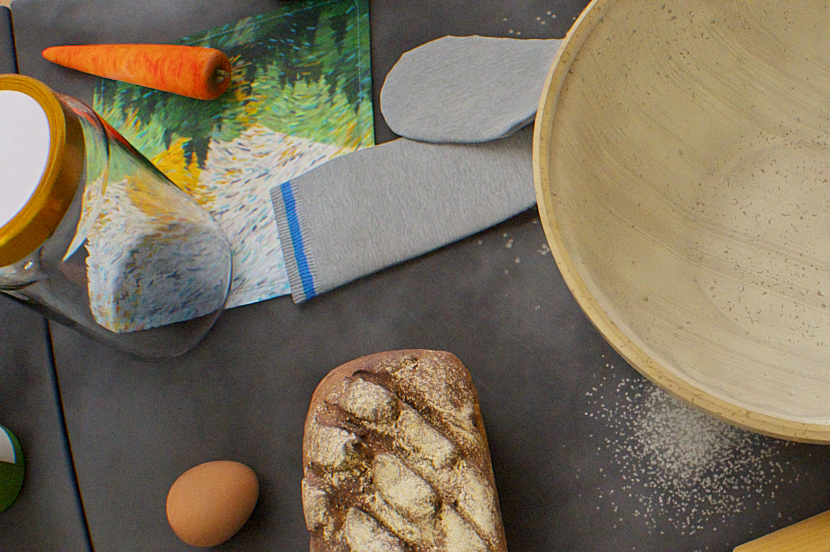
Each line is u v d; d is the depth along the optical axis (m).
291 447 0.500
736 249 0.521
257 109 0.537
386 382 0.421
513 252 0.526
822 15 0.495
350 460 0.396
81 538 0.485
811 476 0.506
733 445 0.508
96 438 0.497
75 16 0.554
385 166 0.526
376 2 0.557
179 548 0.486
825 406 0.462
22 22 0.552
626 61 0.463
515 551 0.494
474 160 0.529
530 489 0.500
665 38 0.475
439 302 0.519
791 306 0.516
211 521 0.453
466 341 0.515
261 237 0.520
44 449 0.494
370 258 0.514
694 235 0.520
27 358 0.504
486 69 0.541
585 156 0.455
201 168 0.528
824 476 0.506
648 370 0.389
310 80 0.541
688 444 0.508
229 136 0.533
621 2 0.435
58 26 0.552
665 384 0.388
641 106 0.491
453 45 0.544
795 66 0.516
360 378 0.423
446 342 0.515
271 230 0.521
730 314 0.511
